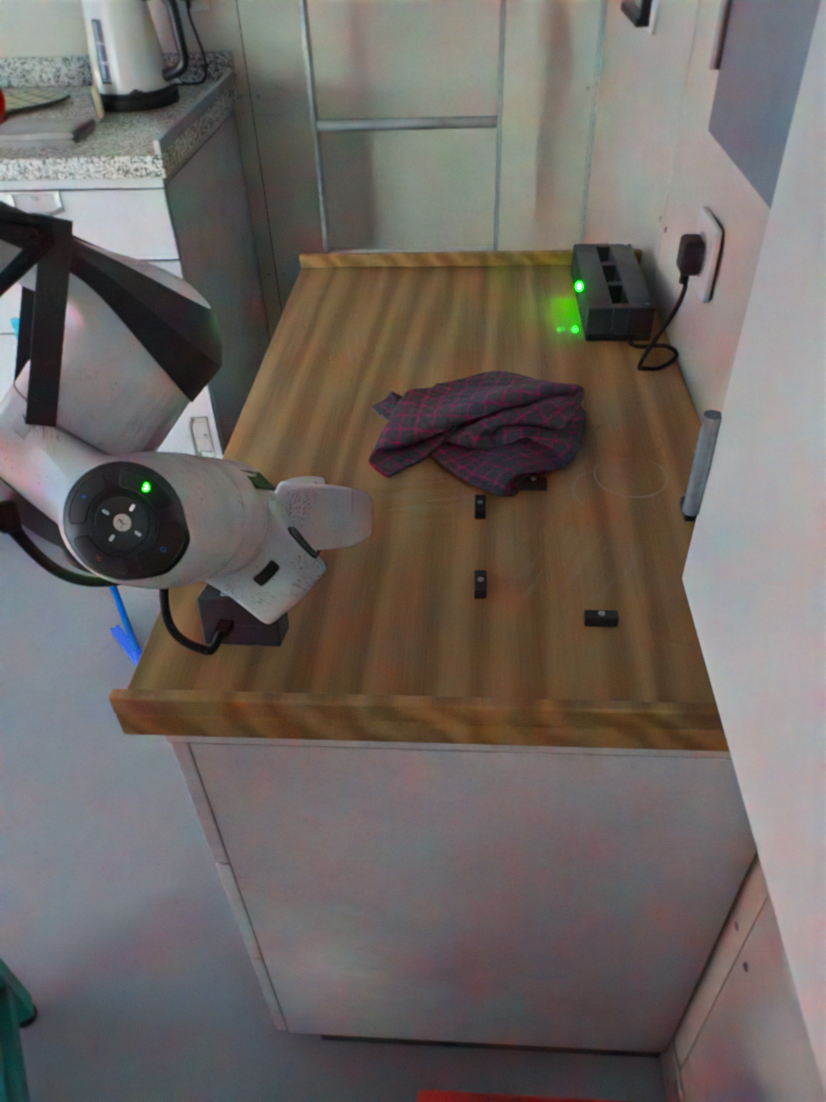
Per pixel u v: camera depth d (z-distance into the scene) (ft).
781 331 0.923
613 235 5.534
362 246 7.187
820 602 0.812
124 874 4.684
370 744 2.371
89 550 1.546
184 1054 3.970
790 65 1.570
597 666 2.373
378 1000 3.559
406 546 2.809
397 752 2.388
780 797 0.909
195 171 5.622
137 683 2.386
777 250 0.939
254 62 6.316
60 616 6.304
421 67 6.270
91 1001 4.169
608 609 2.546
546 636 2.469
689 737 2.210
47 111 5.841
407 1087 3.831
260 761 2.459
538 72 6.245
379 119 6.000
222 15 6.128
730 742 1.083
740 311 2.905
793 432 0.885
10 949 4.384
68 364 1.635
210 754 2.451
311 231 7.129
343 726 2.269
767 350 0.966
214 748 2.430
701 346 3.393
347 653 2.446
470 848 2.706
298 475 3.151
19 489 1.677
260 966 3.421
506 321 4.098
